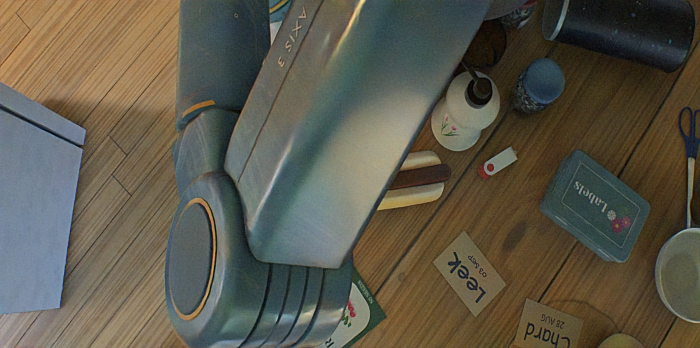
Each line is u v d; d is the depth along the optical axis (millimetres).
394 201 723
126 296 1412
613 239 715
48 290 1318
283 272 300
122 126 1503
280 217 279
